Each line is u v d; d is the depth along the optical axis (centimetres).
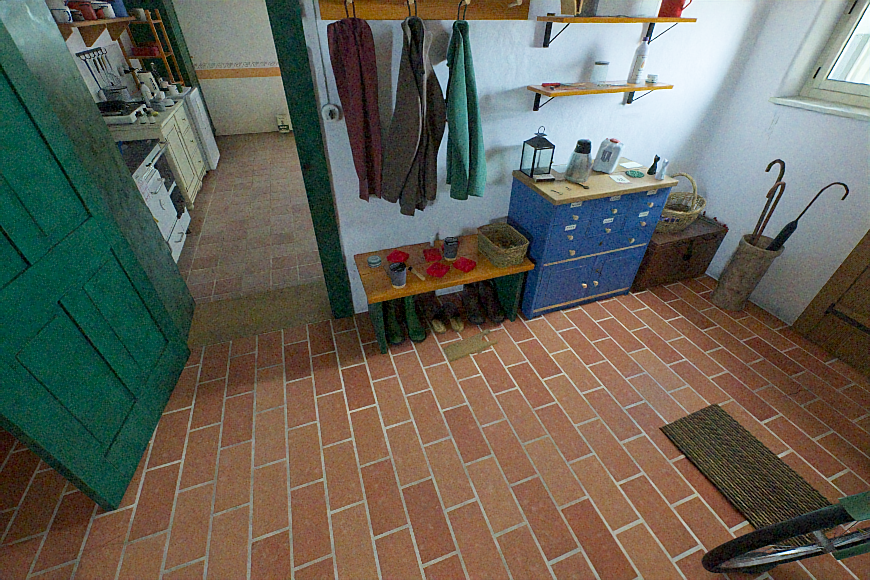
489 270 211.4
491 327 240.7
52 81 149.3
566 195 197.4
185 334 227.3
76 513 151.2
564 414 190.1
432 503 155.6
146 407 175.4
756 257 233.1
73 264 141.7
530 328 240.3
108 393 153.6
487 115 202.1
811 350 227.3
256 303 257.4
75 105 161.8
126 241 172.5
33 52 141.5
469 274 208.0
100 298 154.2
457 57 168.0
